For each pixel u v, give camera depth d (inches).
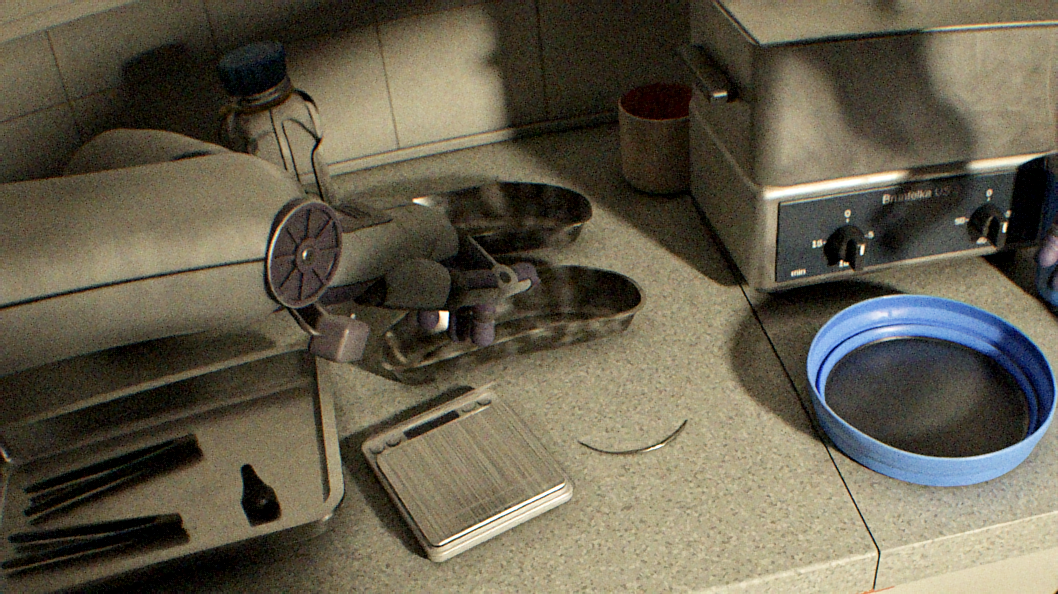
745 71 29.46
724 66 31.00
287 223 16.22
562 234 36.42
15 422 31.29
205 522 29.84
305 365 33.02
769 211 32.12
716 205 35.60
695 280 36.02
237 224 15.59
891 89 29.97
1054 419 31.74
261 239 16.03
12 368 13.23
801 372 33.08
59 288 12.98
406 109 40.32
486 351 32.58
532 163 41.09
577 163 40.97
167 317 15.20
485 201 38.02
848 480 30.30
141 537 29.37
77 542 28.92
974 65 30.01
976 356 33.33
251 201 15.84
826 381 32.58
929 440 30.97
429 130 41.29
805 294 35.47
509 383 33.06
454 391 32.92
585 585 28.25
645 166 38.25
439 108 40.69
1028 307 35.05
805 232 32.93
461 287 24.38
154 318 14.96
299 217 16.48
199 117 37.86
